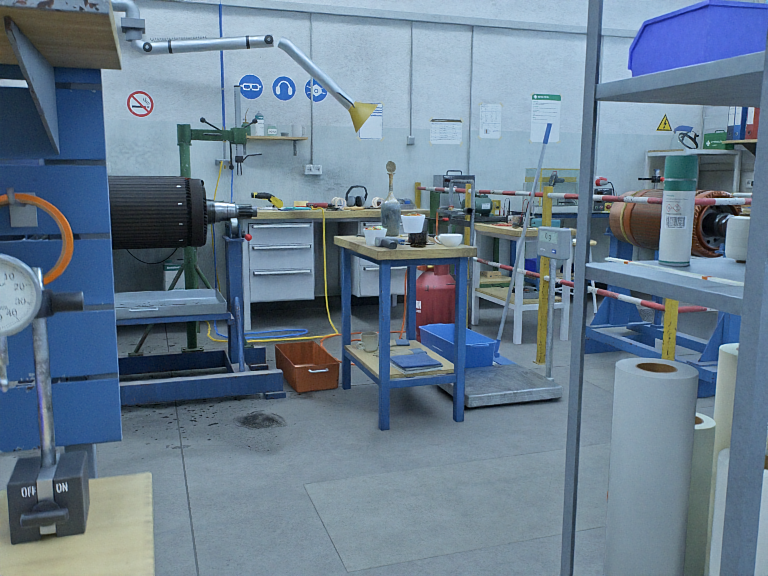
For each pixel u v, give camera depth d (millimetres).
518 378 3603
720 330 3600
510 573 1983
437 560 2047
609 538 1504
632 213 4057
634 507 1436
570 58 6295
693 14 1307
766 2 6189
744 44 1297
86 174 718
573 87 6348
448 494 2469
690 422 1407
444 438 2992
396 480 2579
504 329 5114
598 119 6456
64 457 642
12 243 706
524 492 2488
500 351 4474
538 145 6325
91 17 472
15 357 723
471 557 2064
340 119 5717
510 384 3499
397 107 5854
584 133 1498
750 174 6346
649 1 6462
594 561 2049
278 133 5576
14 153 695
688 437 1410
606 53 6402
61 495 602
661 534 1426
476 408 3379
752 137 5928
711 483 1653
